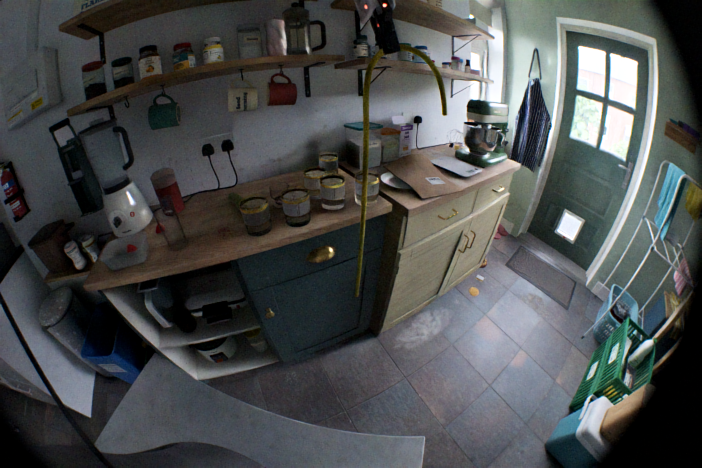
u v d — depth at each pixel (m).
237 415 0.179
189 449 0.106
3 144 0.290
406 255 0.771
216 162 0.834
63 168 0.483
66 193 0.569
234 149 0.834
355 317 0.958
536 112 1.201
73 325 0.537
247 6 0.616
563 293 0.944
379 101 1.006
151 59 0.460
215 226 0.628
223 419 0.171
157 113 0.537
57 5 0.230
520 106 1.285
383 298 0.934
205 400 0.191
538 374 0.578
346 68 0.829
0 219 0.341
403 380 0.834
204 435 0.145
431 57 0.932
